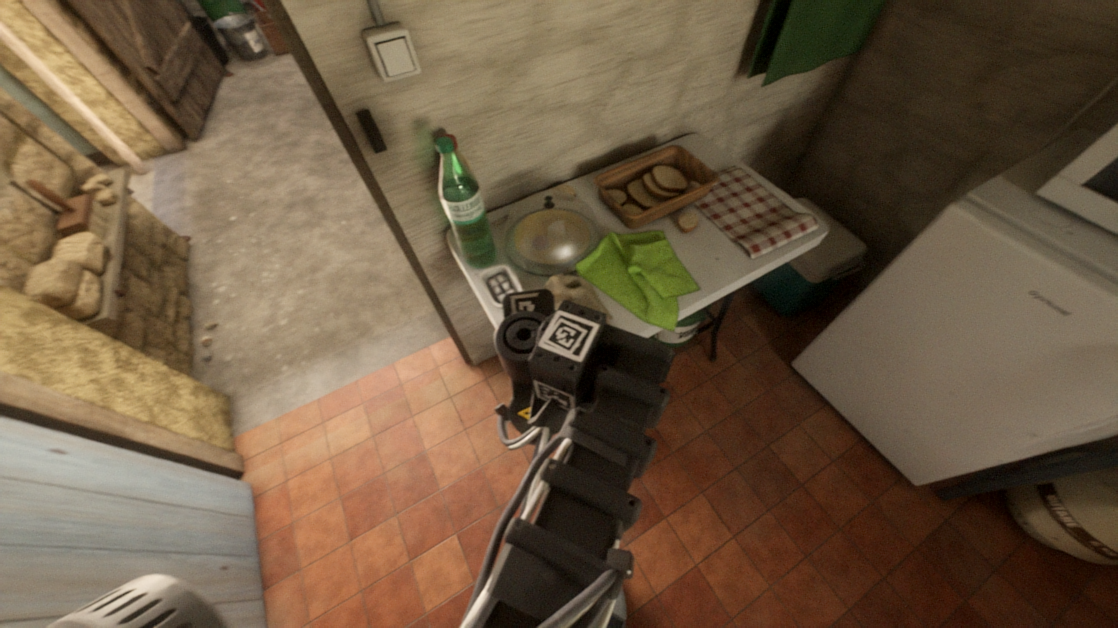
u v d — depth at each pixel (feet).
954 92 4.066
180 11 9.381
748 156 5.113
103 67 7.108
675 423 4.833
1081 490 3.568
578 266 3.041
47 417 2.943
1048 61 3.446
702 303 2.966
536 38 2.696
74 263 3.937
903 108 4.504
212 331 5.804
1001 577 3.874
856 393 4.354
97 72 7.115
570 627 0.545
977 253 2.850
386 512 4.356
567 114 3.259
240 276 6.404
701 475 4.486
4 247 3.781
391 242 6.746
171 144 8.347
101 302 4.029
